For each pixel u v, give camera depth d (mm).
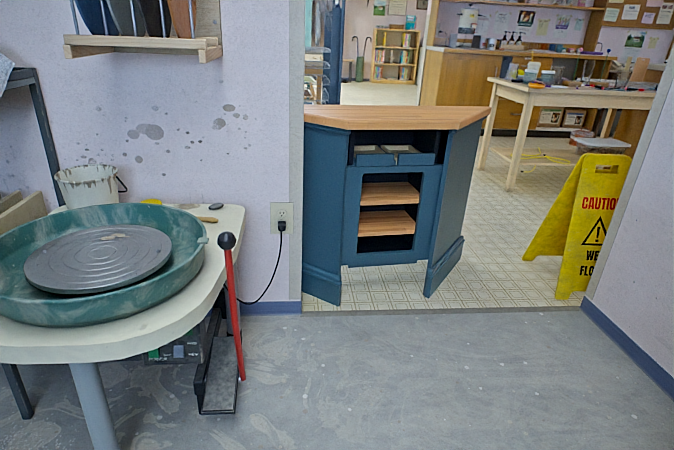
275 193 1463
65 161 1351
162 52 1225
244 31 1237
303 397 1312
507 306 1801
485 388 1378
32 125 1296
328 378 1388
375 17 8685
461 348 1548
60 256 953
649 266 1462
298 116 1355
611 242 1634
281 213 1491
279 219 1501
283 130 1372
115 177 1243
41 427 1174
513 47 4589
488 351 1540
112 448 985
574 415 1293
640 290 1500
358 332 1605
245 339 1542
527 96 2845
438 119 1508
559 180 3426
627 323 1558
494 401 1330
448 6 4660
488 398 1340
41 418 1200
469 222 2584
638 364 1501
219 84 1294
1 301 775
